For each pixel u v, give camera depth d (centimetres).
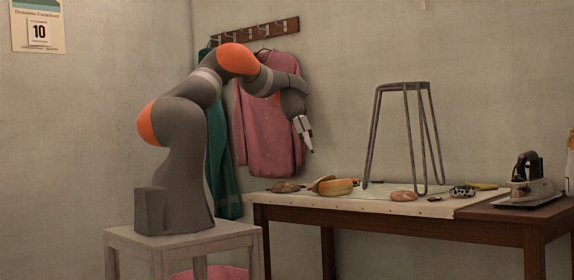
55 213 269.9
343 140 259.6
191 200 183.6
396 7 236.5
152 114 183.7
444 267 228.3
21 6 259.5
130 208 299.6
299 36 274.2
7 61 254.9
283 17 280.6
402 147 238.5
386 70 241.6
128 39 300.3
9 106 255.2
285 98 243.9
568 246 195.4
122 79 297.3
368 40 247.0
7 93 254.7
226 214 315.5
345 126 258.4
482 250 216.9
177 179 182.4
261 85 229.3
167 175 182.4
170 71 319.7
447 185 225.3
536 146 200.9
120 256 294.8
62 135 273.0
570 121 192.6
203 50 307.0
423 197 191.7
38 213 264.0
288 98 243.5
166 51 318.0
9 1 255.7
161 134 183.1
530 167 179.6
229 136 313.6
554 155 196.9
